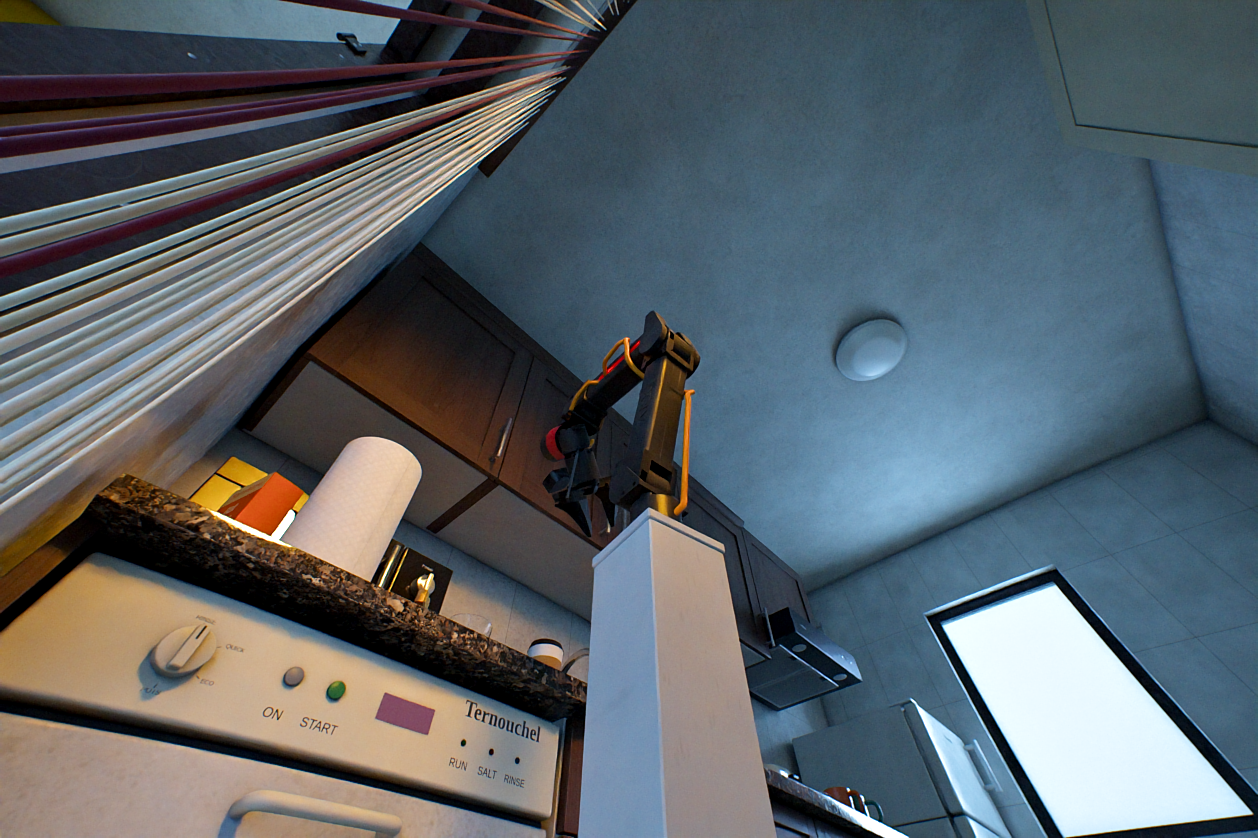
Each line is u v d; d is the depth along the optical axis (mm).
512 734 677
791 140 1676
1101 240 1913
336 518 637
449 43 1208
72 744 407
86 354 412
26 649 413
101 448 428
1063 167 1752
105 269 169
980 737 2311
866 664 2821
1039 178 1770
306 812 455
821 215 1828
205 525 506
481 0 1162
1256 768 1817
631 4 1159
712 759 342
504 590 1542
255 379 878
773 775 1022
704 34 1498
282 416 1172
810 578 3230
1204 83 903
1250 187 1511
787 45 1519
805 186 1766
